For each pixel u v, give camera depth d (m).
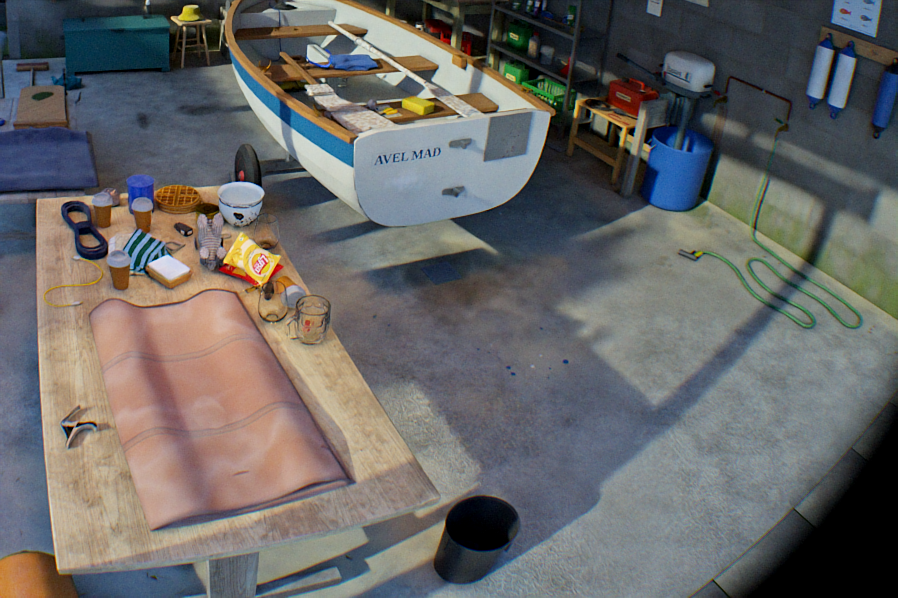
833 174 2.856
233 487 1.259
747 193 3.560
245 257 2.057
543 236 3.692
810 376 2.049
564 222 3.835
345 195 3.043
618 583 1.362
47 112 4.231
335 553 1.702
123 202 2.591
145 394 1.508
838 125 2.846
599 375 2.457
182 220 2.480
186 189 2.644
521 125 3.089
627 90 4.445
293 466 1.293
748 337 2.471
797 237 3.086
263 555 1.700
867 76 2.636
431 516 1.833
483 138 3.045
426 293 3.210
